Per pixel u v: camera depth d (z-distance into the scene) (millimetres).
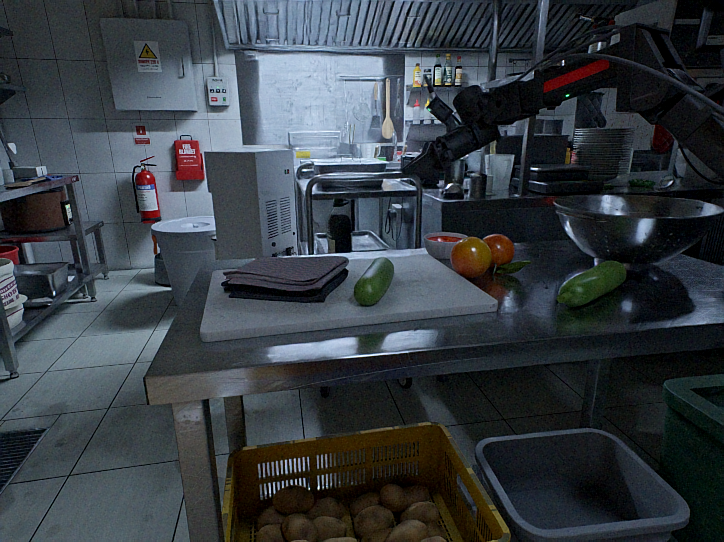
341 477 1163
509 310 728
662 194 1968
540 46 1739
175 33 3371
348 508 1156
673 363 2295
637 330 656
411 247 2268
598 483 1212
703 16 1844
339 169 1986
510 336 639
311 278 730
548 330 656
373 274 719
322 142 3632
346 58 3742
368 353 595
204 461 619
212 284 822
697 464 1153
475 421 1855
